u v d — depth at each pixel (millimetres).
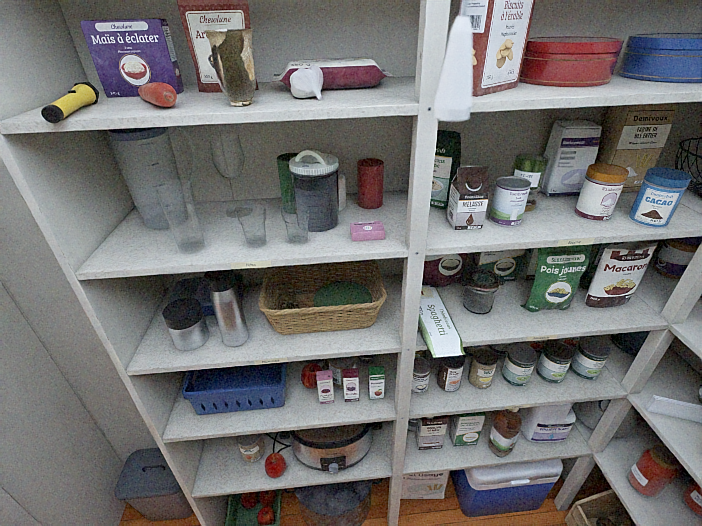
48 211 719
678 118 1059
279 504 1584
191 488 1306
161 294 1179
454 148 898
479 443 1431
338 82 770
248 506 1650
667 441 1073
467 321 1065
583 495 1695
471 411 1177
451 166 918
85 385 1423
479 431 1376
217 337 1036
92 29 714
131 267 792
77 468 1409
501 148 1060
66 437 1364
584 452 1393
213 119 641
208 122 643
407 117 990
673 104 930
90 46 728
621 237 858
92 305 833
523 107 677
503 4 634
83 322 1260
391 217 955
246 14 741
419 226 792
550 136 1000
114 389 1449
